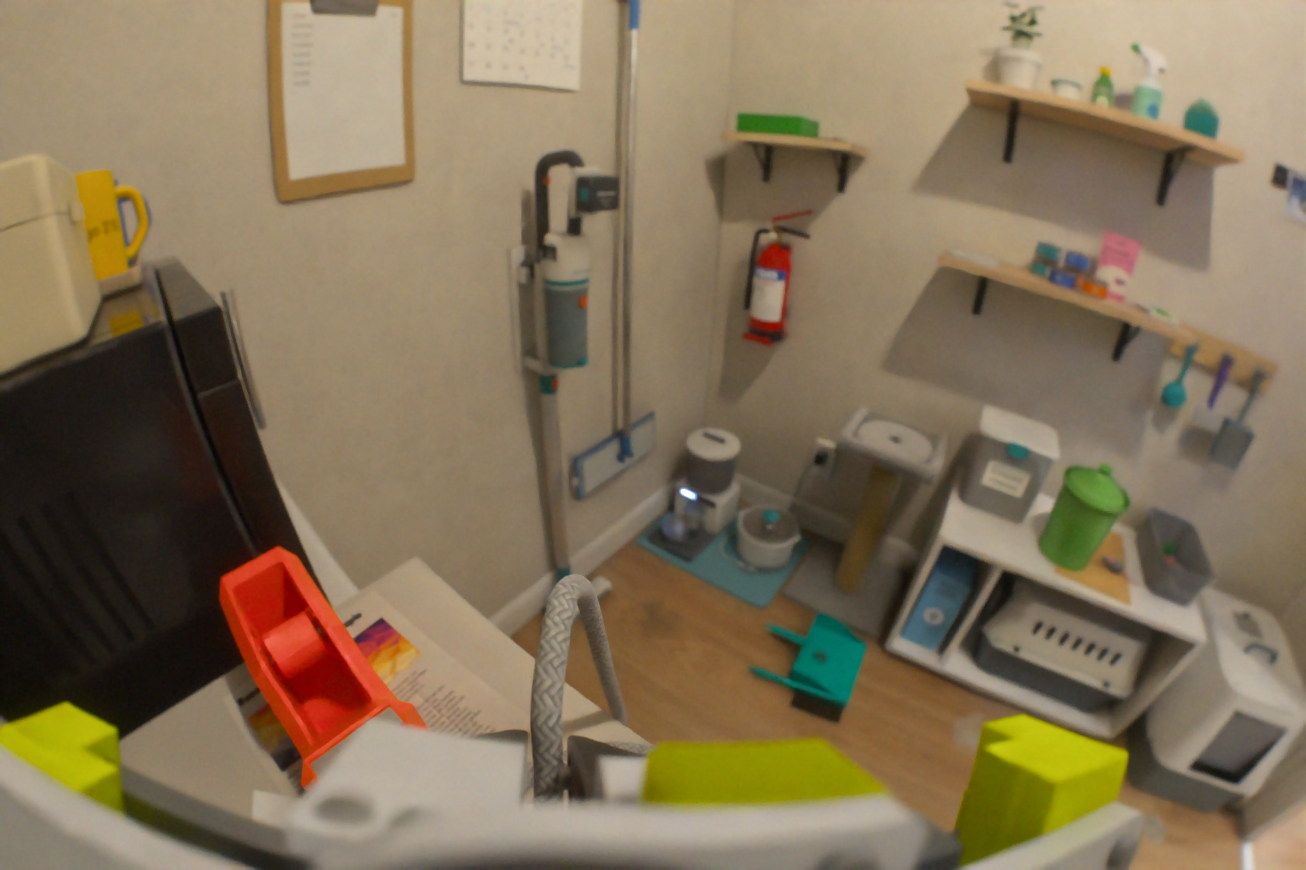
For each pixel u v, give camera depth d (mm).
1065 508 911
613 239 1160
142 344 174
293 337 637
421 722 158
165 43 332
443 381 905
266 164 513
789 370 1578
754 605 1434
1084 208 903
